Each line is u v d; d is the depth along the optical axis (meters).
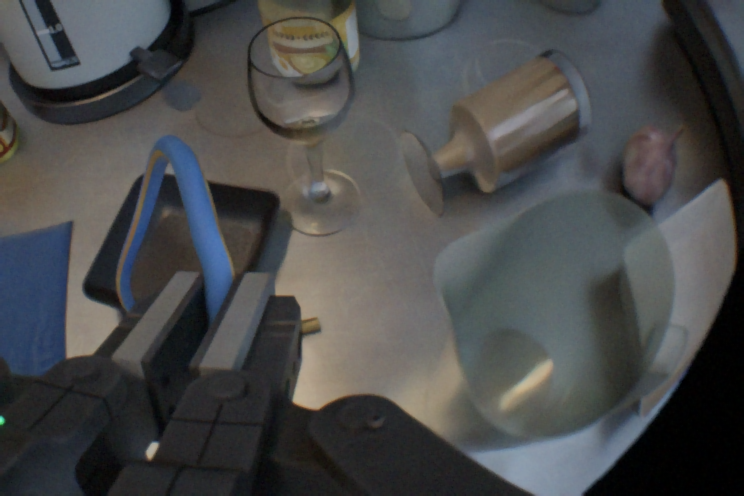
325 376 0.246
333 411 0.055
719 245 0.161
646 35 0.336
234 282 0.100
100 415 0.061
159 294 0.105
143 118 0.425
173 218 0.347
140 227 0.197
